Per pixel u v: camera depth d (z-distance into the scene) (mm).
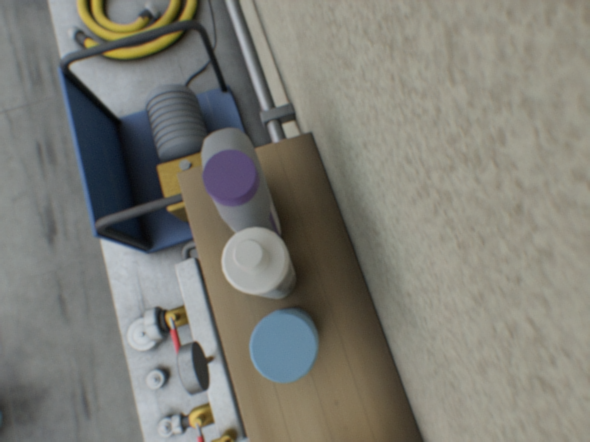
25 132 2173
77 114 945
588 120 96
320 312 474
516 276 150
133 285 1123
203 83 1259
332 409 451
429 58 162
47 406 1864
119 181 1077
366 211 361
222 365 949
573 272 118
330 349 465
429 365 316
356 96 279
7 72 2256
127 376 1887
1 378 1895
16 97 2220
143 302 1112
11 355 1917
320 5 295
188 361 781
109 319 1946
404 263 293
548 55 102
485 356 202
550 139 111
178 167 1018
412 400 433
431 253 231
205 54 1282
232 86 1255
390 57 200
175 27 914
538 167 119
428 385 340
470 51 134
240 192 284
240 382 459
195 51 1285
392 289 358
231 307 477
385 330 459
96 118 1058
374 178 300
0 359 1914
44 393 1877
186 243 1037
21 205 2082
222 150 292
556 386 147
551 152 112
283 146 522
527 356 161
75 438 1832
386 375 458
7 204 2084
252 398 455
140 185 1156
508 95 122
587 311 118
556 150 110
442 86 159
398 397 452
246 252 244
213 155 290
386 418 448
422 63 169
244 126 1224
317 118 456
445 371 278
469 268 188
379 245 354
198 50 1285
